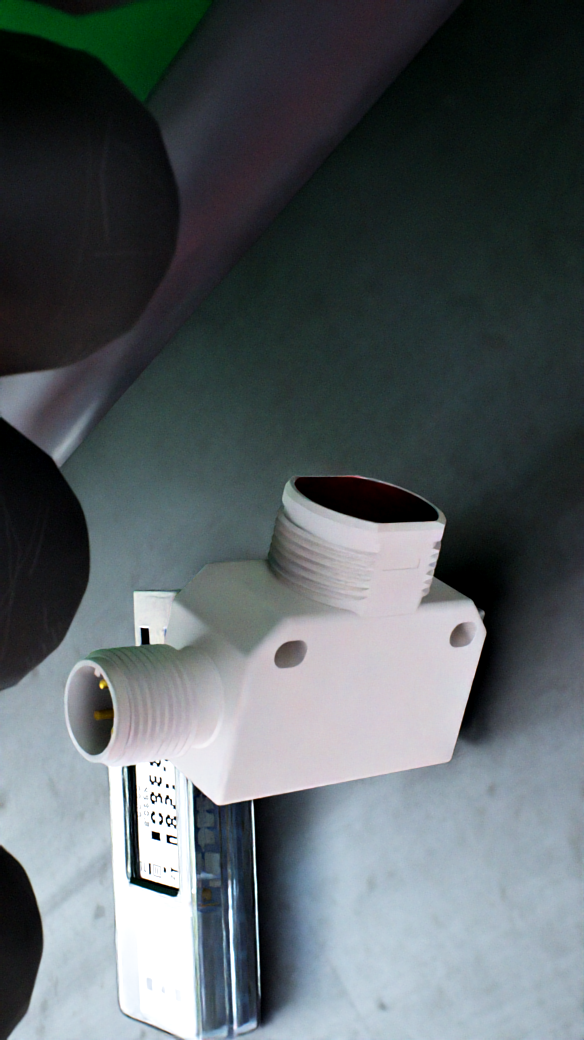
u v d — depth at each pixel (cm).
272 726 14.9
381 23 11.1
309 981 19.6
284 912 19.9
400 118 17.7
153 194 9.7
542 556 16.2
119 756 14.2
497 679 16.7
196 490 21.3
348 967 18.9
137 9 15.8
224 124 12.1
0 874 11.8
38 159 9.1
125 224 9.5
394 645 15.6
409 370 17.7
